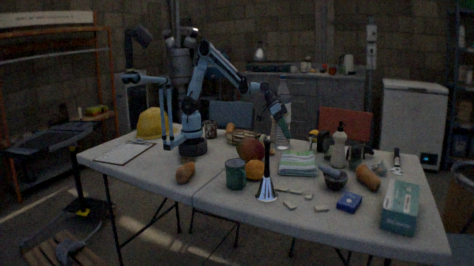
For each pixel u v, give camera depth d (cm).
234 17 439.3
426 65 302.0
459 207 106.9
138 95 426.5
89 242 191.9
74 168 203.3
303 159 120.1
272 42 414.6
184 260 177.8
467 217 101.4
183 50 356.3
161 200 255.7
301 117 337.0
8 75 253.8
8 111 257.8
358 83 291.6
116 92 389.5
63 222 214.8
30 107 284.4
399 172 101.3
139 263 173.8
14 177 233.2
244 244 192.0
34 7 272.8
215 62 124.7
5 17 235.1
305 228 76.7
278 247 186.1
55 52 308.4
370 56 291.9
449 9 254.8
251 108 206.9
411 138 269.7
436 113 249.0
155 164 126.3
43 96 299.2
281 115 115.4
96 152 144.2
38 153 146.6
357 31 345.0
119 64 408.7
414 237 64.0
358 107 296.8
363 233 70.0
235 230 208.6
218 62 125.0
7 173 251.9
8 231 192.1
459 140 252.4
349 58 311.3
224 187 103.0
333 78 304.4
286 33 399.9
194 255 182.6
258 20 419.0
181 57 357.0
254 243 192.4
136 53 438.3
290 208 85.4
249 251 184.4
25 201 244.2
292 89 336.1
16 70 262.7
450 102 291.7
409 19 302.7
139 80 91.5
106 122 395.8
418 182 92.2
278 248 185.1
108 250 184.8
